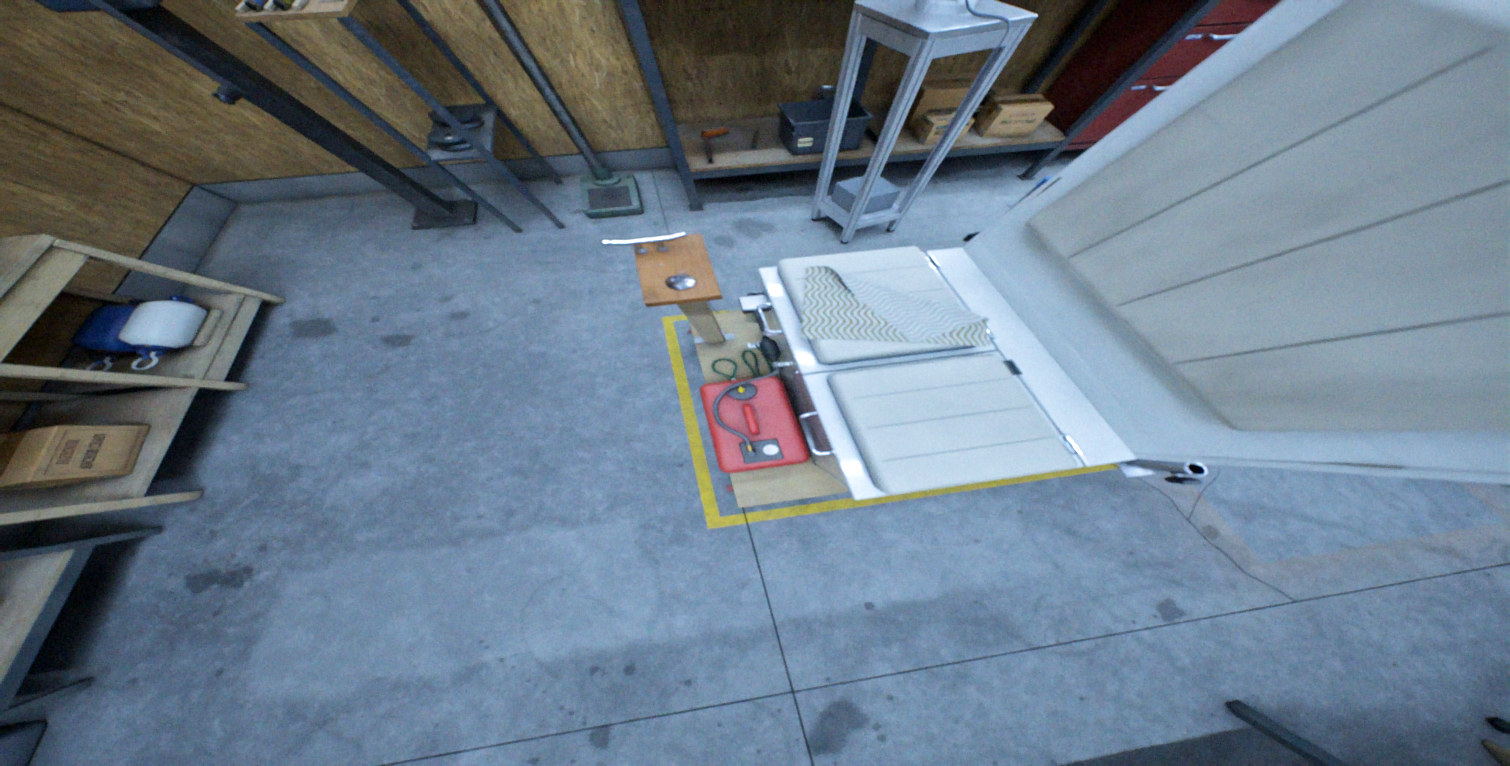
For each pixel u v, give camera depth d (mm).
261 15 691
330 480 982
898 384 474
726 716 745
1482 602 836
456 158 1071
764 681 772
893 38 715
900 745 723
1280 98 278
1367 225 257
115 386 1011
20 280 818
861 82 1333
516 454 1015
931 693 761
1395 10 229
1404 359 257
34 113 1113
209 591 856
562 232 1461
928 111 1332
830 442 482
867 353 500
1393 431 271
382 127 945
